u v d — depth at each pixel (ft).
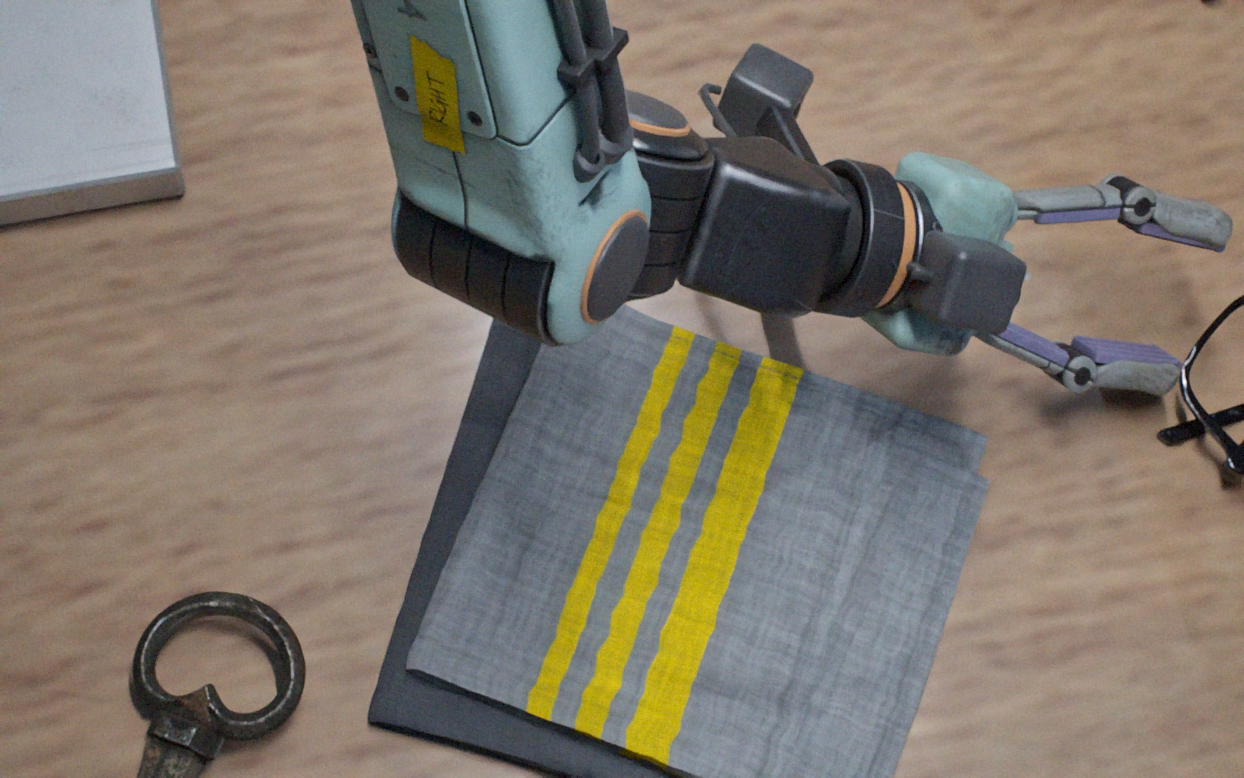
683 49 2.562
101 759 2.184
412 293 2.415
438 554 2.263
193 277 2.413
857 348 2.407
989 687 2.250
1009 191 2.114
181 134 2.489
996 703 2.243
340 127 2.500
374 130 2.500
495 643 2.218
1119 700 2.249
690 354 2.377
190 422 2.341
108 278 2.409
